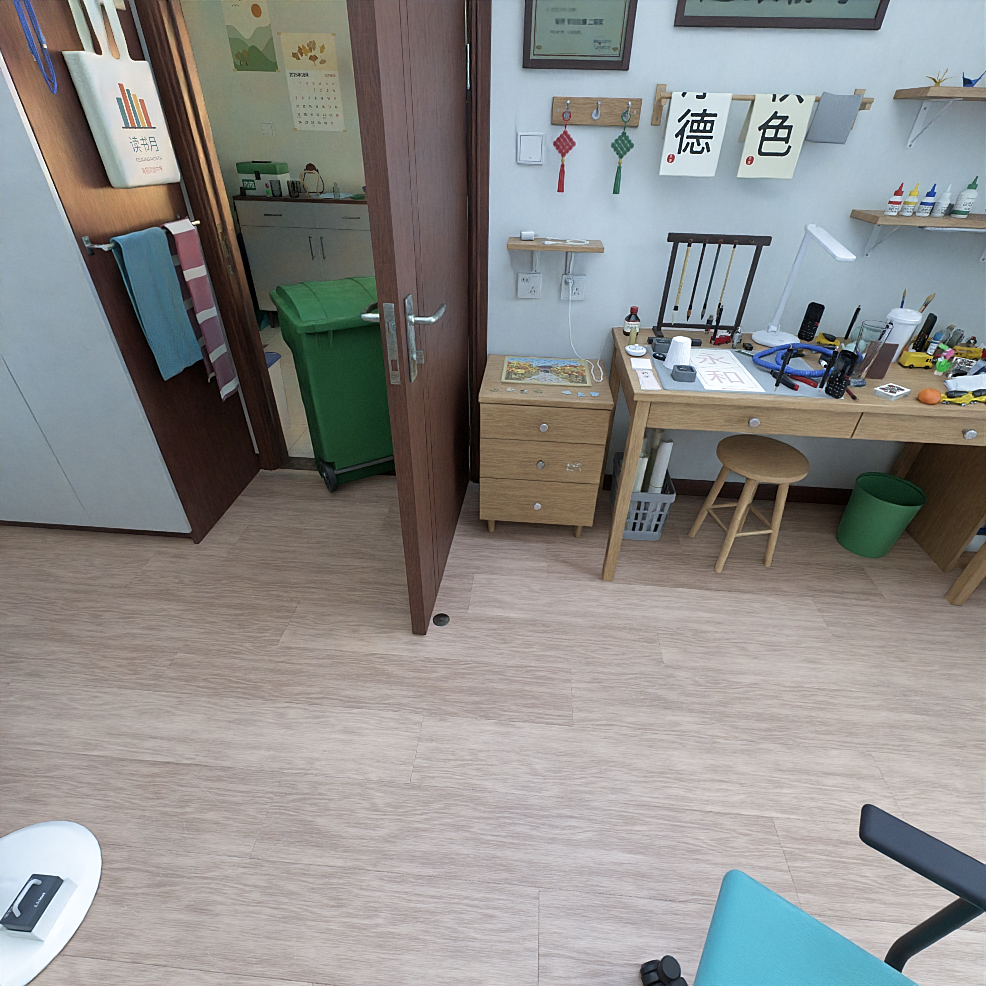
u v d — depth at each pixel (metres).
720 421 1.534
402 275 1.101
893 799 1.313
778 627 1.761
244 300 2.089
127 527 1.988
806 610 1.827
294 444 2.682
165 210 1.743
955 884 0.631
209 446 2.068
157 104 1.579
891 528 1.960
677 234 1.704
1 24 1.187
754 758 1.391
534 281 1.911
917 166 1.637
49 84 1.262
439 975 1.022
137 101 1.513
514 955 1.050
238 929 1.074
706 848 1.214
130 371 1.635
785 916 0.760
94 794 1.280
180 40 1.636
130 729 1.418
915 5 1.433
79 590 1.827
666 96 1.522
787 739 1.437
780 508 1.868
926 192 1.674
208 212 1.858
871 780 1.350
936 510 2.055
